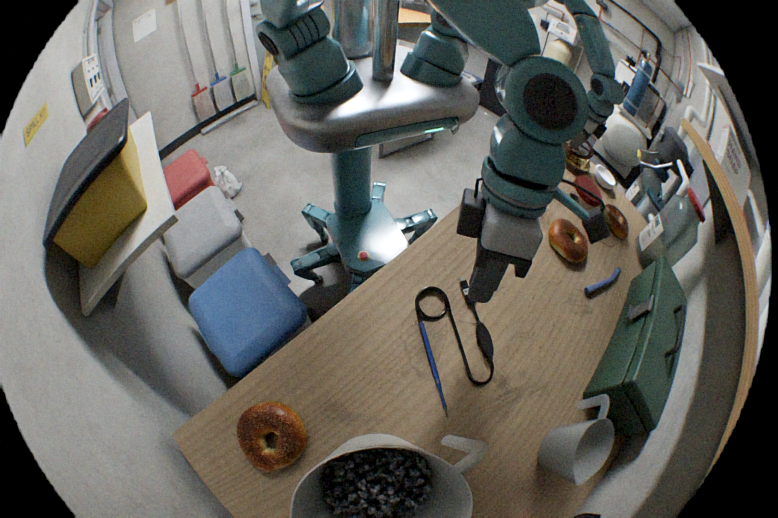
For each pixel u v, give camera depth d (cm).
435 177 176.7
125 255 28.5
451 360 36.2
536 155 16.5
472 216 23.6
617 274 42.1
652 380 20.4
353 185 108.3
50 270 15.7
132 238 29.9
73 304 21.1
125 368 29.6
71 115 23.2
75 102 23.8
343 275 141.0
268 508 23.8
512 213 20.3
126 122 24.0
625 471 17.5
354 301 40.0
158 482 16.5
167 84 140.3
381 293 40.7
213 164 181.1
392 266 42.9
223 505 24.8
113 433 15.4
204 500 22.0
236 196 164.8
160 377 40.4
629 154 81.3
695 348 18.2
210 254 83.0
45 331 10.0
